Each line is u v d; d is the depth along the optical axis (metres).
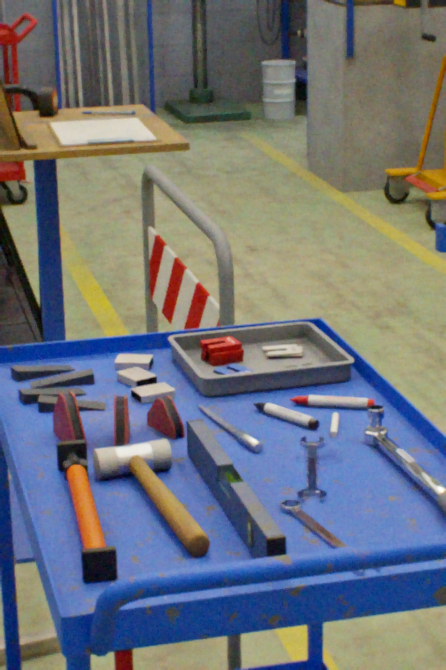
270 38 10.089
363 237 6.615
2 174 7.254
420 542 1.597
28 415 2.301
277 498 1.989
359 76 7.325
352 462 2.100
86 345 2.558
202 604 1.664
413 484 2.023
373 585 1.709
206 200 7.373
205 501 1.984
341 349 2.459
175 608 1.658
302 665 2.834
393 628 3.308
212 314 2.794
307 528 1.899
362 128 7.402
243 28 10.027
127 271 6.159
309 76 7.830
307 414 2.281
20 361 2.538
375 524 1.907
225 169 8.076
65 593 1.746
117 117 3.755
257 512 1.821
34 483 2.052
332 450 2.143
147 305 3.410
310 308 5.614
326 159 7.674
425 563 1.800
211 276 6.061
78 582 1.772
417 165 7.160
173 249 6.482
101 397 2.370
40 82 9.815
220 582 1.547
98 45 9.567
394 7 7.269
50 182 3.633
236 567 1.552
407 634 3.282
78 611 1.704
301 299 5.728
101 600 1.547
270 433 2.210
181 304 3.067
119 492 2.018
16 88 3.903
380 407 2.158
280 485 2.029
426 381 4.825
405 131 7.459
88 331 5.399
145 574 1.537
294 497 1.991
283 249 6.445
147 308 3.413
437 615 3.360
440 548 1.597
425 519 1.918
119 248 6.517
